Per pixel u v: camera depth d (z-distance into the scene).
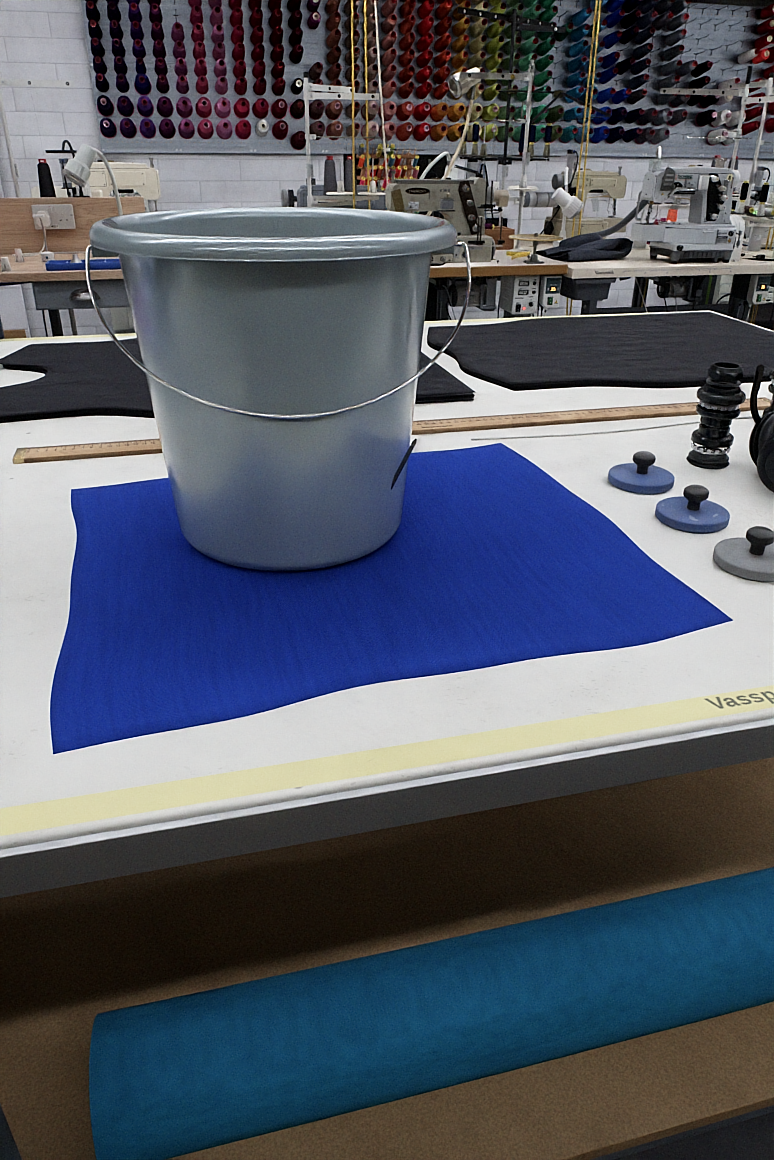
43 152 4.339
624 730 0.519
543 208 5.129
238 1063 0.836
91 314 4.764
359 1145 0.891
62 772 0.480
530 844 1.277
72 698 0.541
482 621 0.634
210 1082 0.825
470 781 0.488
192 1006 0.881
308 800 0.467
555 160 5.015
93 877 0.450
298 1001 0.883
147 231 0.698
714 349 1.438
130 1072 0.819
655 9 4.698
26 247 3.169
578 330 1.567
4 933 1.123
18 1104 0.924
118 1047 0.835
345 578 0.693
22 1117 0.912
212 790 0.468
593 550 0.745
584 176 3.673
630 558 0.732
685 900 1.010
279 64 4.300
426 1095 0.939
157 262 0.574
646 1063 0.974
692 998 0.946
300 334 0.582
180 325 0.591
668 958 0.948
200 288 0.568
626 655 0.595
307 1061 0.847
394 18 4.316
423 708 0.537
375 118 4.641
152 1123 0.809
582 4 4.632
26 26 4.075
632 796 1.373
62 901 1.172
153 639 0.606
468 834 1.295
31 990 1.049
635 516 0.816
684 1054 0.984
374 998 0.888
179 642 0.603
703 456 0.936
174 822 0.451
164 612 0.640
